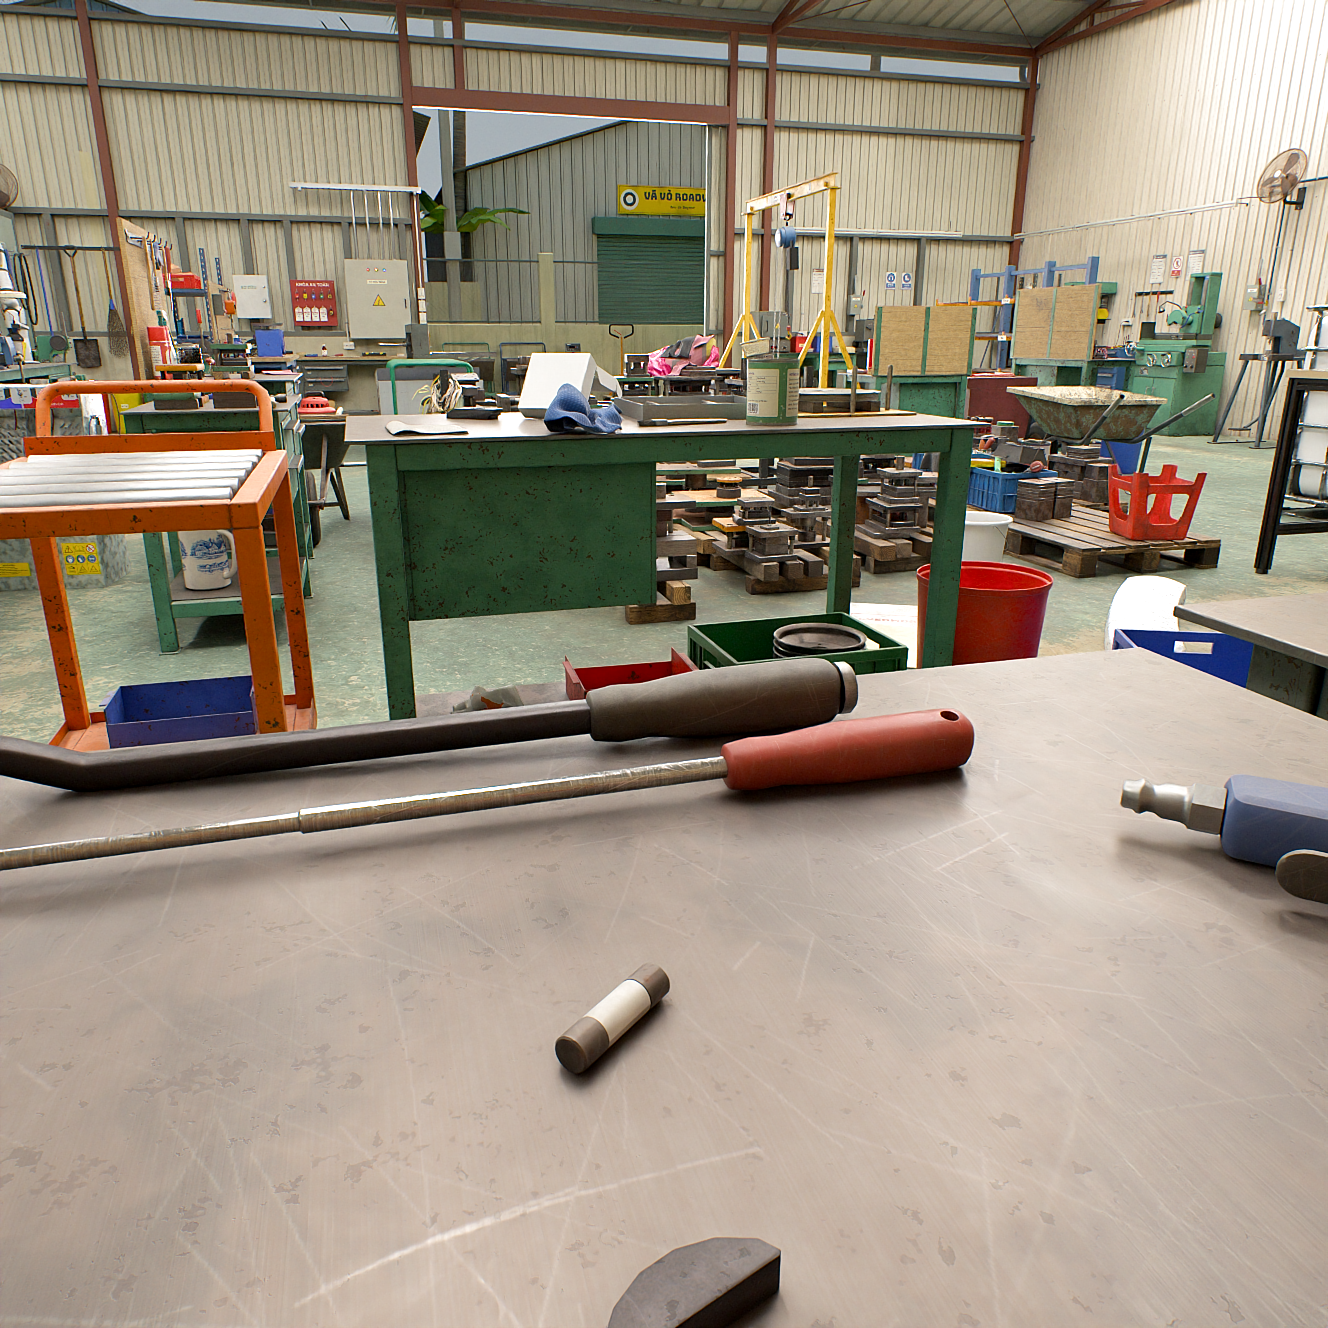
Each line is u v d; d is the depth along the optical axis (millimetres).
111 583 4388
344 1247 203
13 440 4328
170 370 3421
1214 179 10818
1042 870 345
